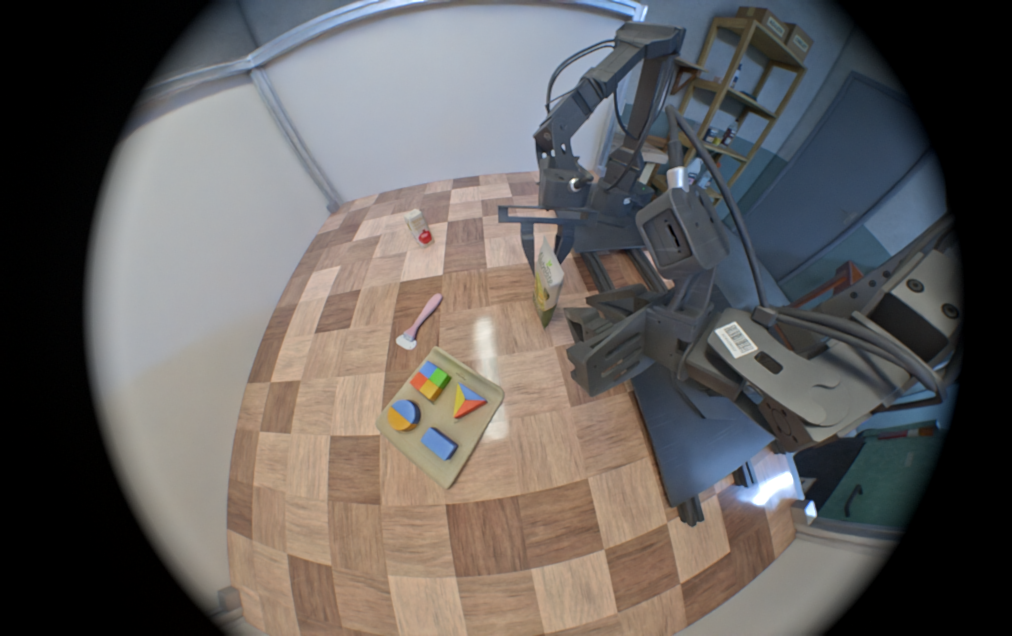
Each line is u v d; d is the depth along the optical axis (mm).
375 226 582
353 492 226
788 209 1278
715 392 260
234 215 276
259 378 304
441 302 422
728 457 226
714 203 1504
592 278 457
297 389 304
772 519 173
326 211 629
